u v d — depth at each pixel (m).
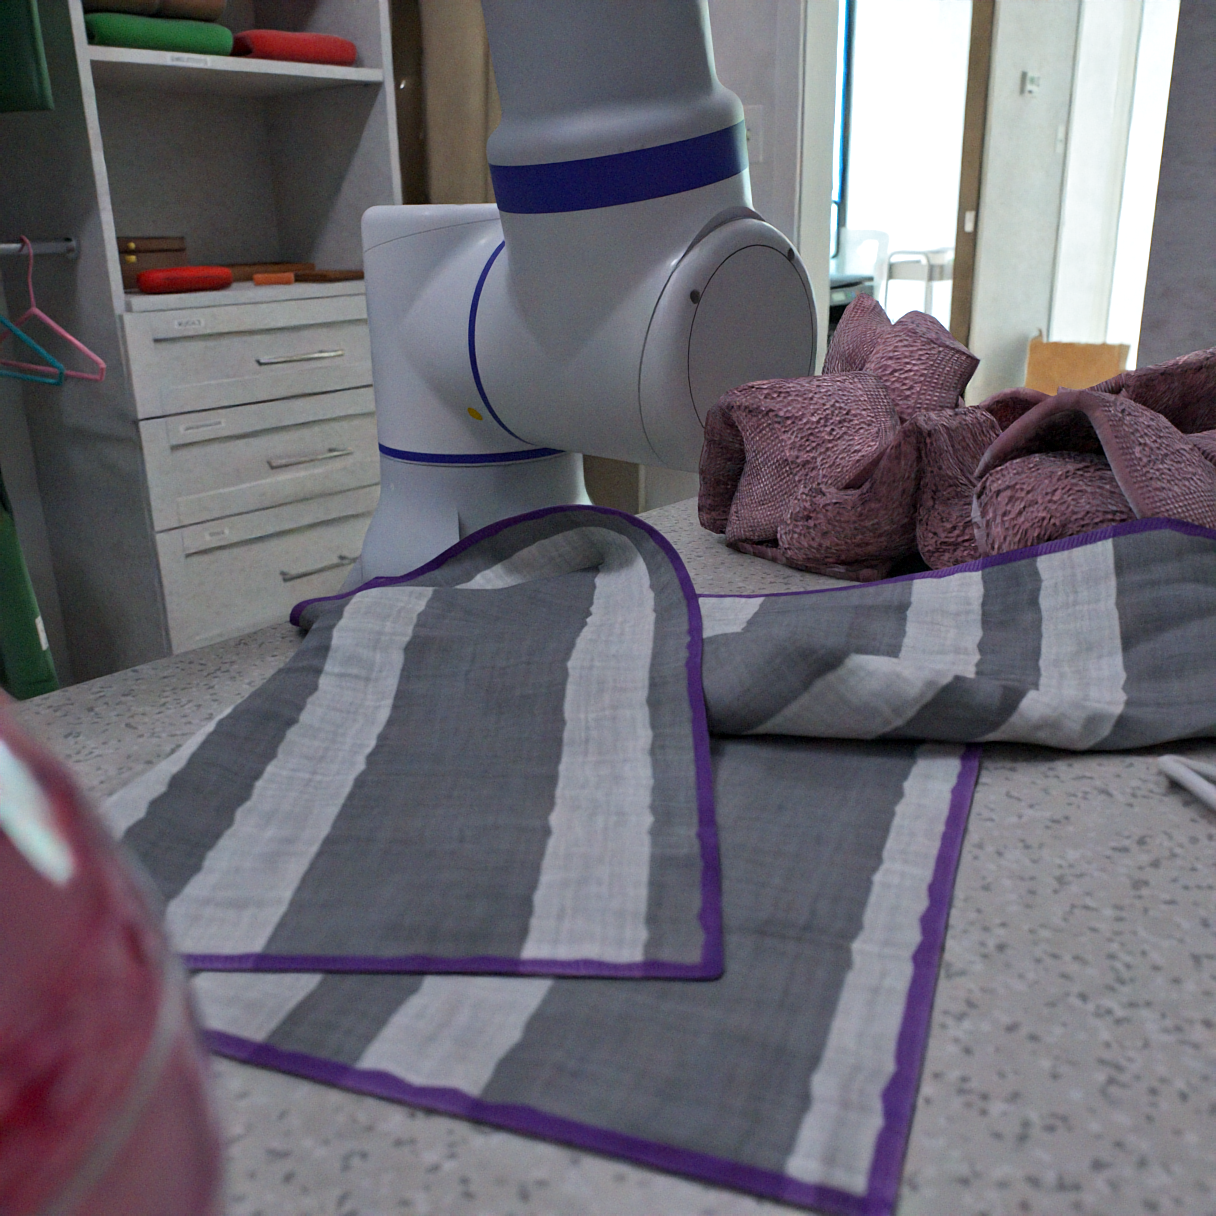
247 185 2.376
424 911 0.273
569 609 0.459
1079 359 4.876
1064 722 0.347
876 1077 0.221
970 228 4.805
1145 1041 0.230
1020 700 0.348
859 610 0.443
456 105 2.217
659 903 0.275
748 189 0.720
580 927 0.266
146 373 1.875
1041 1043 0.230
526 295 0.730
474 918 0.270
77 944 0.086
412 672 0.393
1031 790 0.329
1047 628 0.416
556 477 0.883
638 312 0.684
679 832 0.305
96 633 2.193
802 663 0.347
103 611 2.148
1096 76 6.002
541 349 0.740
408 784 0.334
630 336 0.688
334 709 0.377
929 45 6.522
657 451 0.728
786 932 0.265
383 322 0.845
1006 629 0.423
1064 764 0.343
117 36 1.779
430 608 0.425
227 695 0.403
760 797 0.325
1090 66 6.009
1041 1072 0.223
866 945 0.260
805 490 0.510
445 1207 0.195
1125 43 5.764
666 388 0.683
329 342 2.125
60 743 0.369
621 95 0.655
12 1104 0.076
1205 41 0.622
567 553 0.509
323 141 2.275
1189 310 0.660
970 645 0.420
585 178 0.663
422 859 0.295
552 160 0.665
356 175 2.236
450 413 0.840
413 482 0.869
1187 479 0.424
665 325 0.673
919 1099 0.217
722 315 0.697
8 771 0.088
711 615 0.465
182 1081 0.095
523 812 0.316
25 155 1.903
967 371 0.550
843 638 0.423
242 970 0.254
